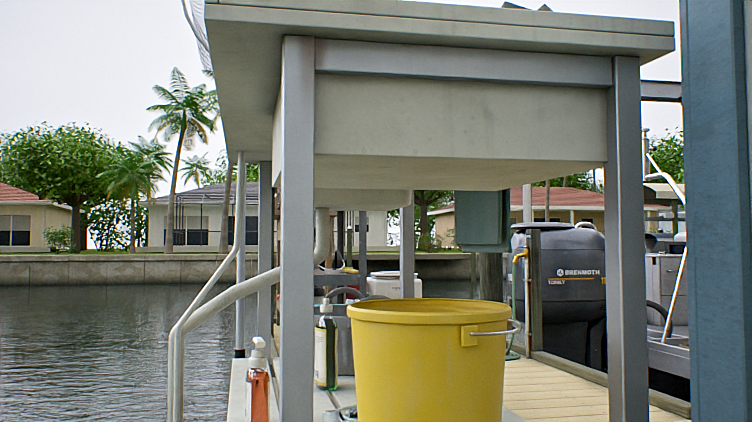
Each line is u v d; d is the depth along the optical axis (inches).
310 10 29.57
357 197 66.28
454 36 30.93
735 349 27.19
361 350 37.22
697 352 29.51
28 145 1378.85
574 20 32.20
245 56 34.10
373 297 64.33
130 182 1418.01
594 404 100.40
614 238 33.85
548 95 34.05
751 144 27.28
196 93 1235.20
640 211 33.70
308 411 29.67
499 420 37.39
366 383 36.89
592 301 161.86
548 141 33.90
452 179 43.43
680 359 143.15
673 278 199.07
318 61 30.97
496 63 32.83
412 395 35.03
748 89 27.47
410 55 31.93
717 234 28.28
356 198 66.26
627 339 33.13
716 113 28.41
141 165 1382.54
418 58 32.01
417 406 34.97
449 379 34.91
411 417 35.07
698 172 29.50
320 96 31.58
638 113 34.01
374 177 42.07
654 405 98.78
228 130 55.82
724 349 27.80
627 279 33.33
